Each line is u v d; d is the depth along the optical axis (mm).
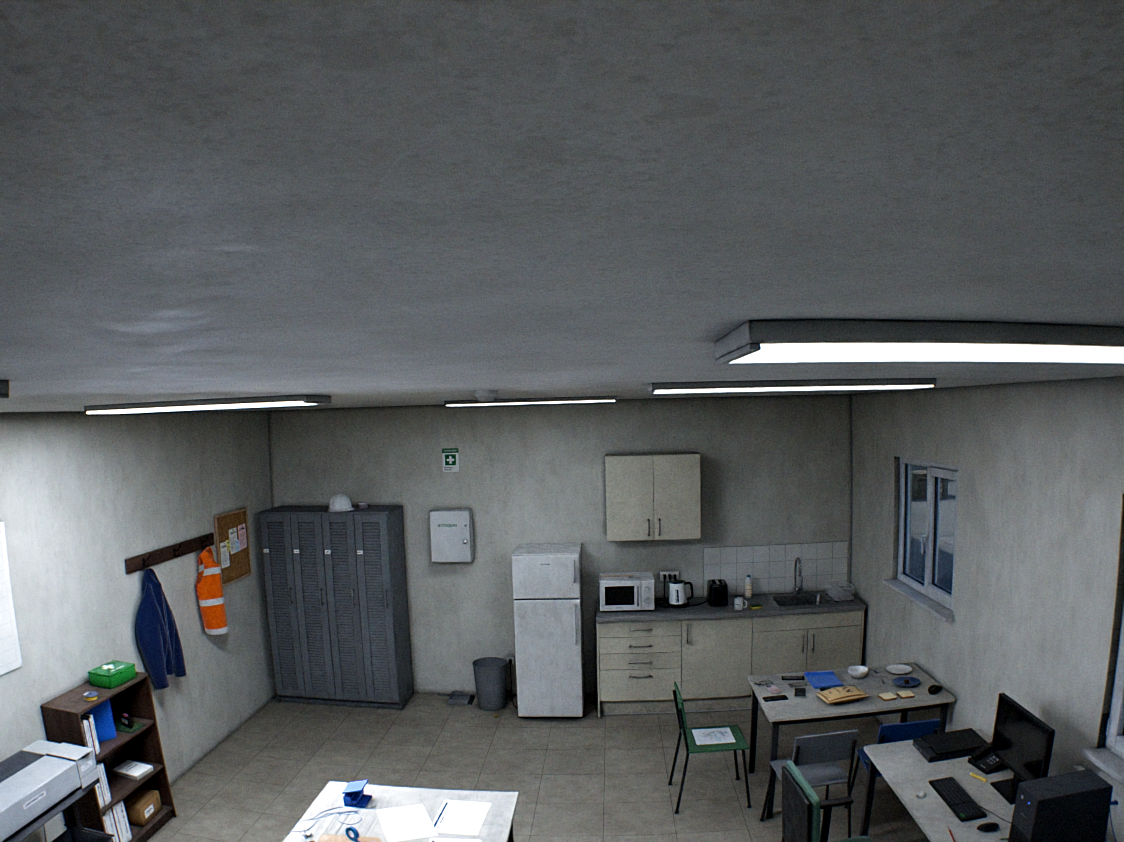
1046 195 337
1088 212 358
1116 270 514
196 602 5516
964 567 4357
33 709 3424
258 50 196
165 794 4274
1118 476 2712
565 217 426
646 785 5054
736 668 6309
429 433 6993
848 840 3287
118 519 4531
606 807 4754
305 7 175
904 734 3925
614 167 335
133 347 954
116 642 4366
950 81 219
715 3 184
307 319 808
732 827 4358
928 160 305
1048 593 3297
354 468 7045
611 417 6892
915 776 3353
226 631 5624
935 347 932
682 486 6544
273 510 6701
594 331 1052
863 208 397
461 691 7044
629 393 4766
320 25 187
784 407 6797
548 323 944
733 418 6827
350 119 261
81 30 163
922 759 3529
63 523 3921
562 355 1479
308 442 7065
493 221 429
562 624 6308
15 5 146
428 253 508
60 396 2161
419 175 336
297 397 3121
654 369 2060
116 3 154
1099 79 198
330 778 5141
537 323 940
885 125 268
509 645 7004
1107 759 2595
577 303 775
